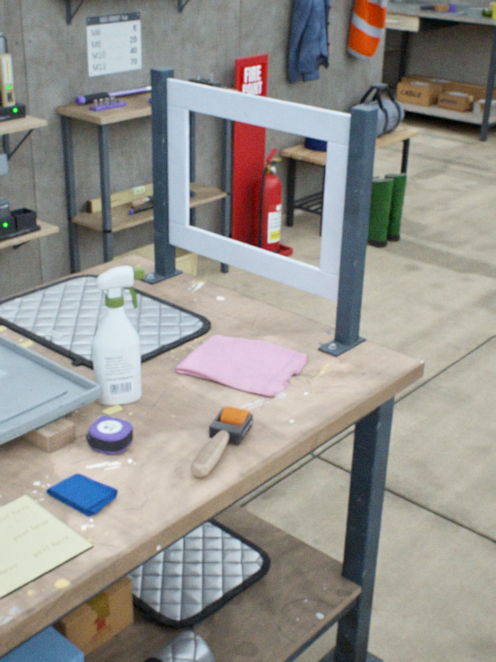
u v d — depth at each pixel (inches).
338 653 89.52
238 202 186.20
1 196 147.87
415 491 116.81
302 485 117.40
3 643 47.98
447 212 219.02
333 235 75.90
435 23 289.64
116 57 156.91
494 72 273.35
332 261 76.84
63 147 154.09
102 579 52.63
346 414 68.79
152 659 70.42
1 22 138.38
